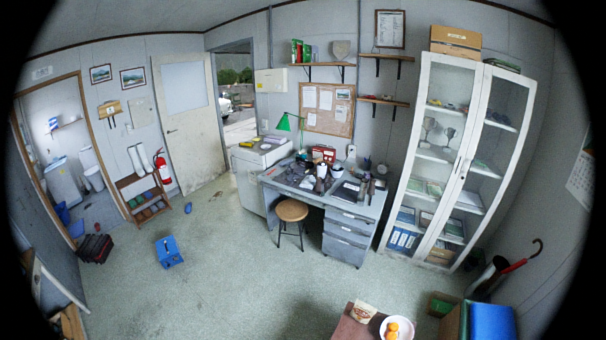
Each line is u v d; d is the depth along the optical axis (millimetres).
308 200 1416
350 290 1381
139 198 1910
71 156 2192
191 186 2632
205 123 2617
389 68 1348
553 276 365
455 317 789
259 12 1691
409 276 1425
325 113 1822
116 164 1731
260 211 2148
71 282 794
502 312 559
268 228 1985
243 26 1868
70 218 1774
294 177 1637
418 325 1009
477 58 751
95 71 1210
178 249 1582
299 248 1815
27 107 1093
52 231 883
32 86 587
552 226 512
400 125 1496
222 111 6334
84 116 1305
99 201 2287
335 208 1324
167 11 1213
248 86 9353
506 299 706
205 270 1528
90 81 1202
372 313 791
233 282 1447
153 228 1937
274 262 1662
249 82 11094
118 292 1102
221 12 1608
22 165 608
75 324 531
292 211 1667
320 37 1523
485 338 480
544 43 483
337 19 1370
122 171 1816
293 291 1396
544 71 579
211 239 1881
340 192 1403
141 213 2060
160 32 1711
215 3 1334
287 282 1474
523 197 932
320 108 1823
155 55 1666
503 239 1077
